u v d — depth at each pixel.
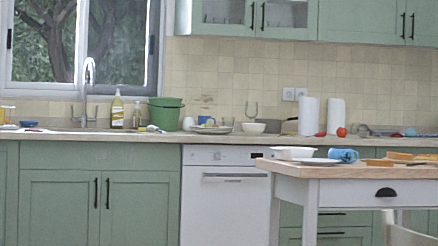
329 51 6.746
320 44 6.724
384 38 6.499
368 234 6.246
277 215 4.658
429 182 4.430
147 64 6.423
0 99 6.101
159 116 6.192
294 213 6.088
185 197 5.856
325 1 6.363
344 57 6.781
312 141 6.042
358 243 6.236
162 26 6.436
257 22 6.229
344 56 6.781
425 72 6.976
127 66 6.384
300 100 6.345
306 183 4.277
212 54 6.497
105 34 6.332
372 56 6.845
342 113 6.614
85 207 5.705
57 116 6.205
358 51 6.812
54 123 6.193
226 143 5.880
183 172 5.847
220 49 6.512
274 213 4.653
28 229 5.601
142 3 6.398
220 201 5.922
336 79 6.769
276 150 4.579
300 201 4.362
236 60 6.548
